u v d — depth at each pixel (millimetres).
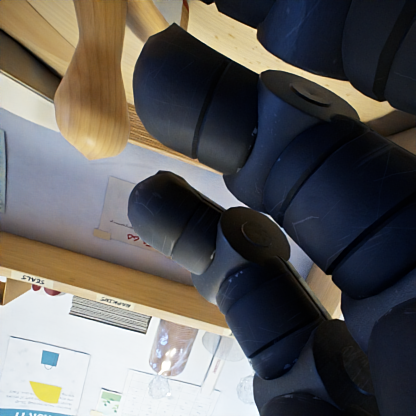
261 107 60
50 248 643
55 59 368
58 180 622
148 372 799
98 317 576
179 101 63
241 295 76
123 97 126
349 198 52
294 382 66
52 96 439
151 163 617
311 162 56
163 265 695
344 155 53
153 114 67
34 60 417
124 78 296
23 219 648
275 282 74
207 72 61
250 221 86
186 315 553
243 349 79
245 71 63
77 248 674
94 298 529
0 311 722
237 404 848
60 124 121
